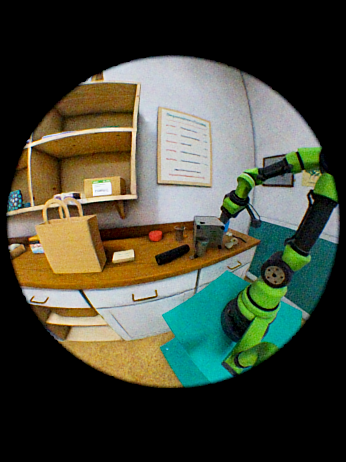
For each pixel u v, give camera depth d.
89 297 0.313
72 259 0.303
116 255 0.459
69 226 0.276
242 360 0.066
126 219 0.715
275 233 0.906
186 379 0.278
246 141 0.906
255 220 0.238
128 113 0.493
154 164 0.679
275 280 0.149
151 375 0.304
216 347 0.178
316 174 0.418
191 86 0.539
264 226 1.045
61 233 0.268
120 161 0.588
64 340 0.318
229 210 0.298
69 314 0.369
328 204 0.067
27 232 0.411
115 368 0.304
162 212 0.797
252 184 0.212
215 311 0.306
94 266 0.345
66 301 0.274
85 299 0.314
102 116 0.438
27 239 0.408
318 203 0.085
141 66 0.346
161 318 0.516
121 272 0.374
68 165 0.459
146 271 0.394
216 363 0.132
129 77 0.371
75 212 0.565
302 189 0.577
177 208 0.832
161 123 0.585
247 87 0.643
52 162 0.358
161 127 0.595
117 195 0.462
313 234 0.095
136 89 0.286
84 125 0.414
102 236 0.665
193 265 0.434
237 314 0.210
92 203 0.599
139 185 0.685
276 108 0.508
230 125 0.783
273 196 0.898
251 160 1.003
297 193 0.633
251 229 1.237
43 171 0.304
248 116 0.824
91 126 0.436
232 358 0.088
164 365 0.385
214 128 0.741
